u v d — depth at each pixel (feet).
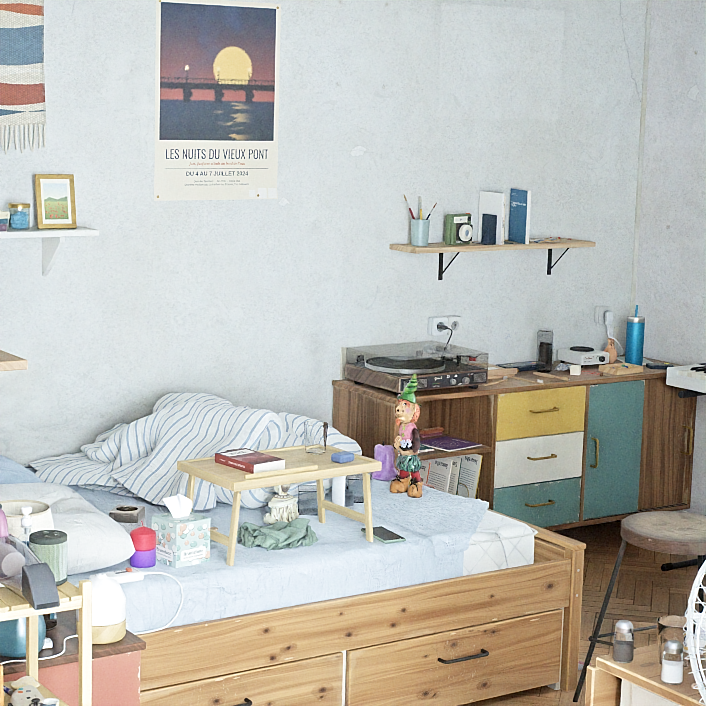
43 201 17.793
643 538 15.844
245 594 14.584
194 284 19.297
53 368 18.453
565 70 21.954
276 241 19.836
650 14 22.607
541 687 16.896
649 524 16.272
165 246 19.013
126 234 18.715
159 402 18.310
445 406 21.089
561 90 21.966
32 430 18.420
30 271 18.132
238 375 19.812
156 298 19.046
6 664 11.700
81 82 18.143
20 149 17.863
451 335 21.054
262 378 20.007
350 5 19.935
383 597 15.315
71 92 18.095
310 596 14.986
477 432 20.565
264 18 19.290
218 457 15.167
